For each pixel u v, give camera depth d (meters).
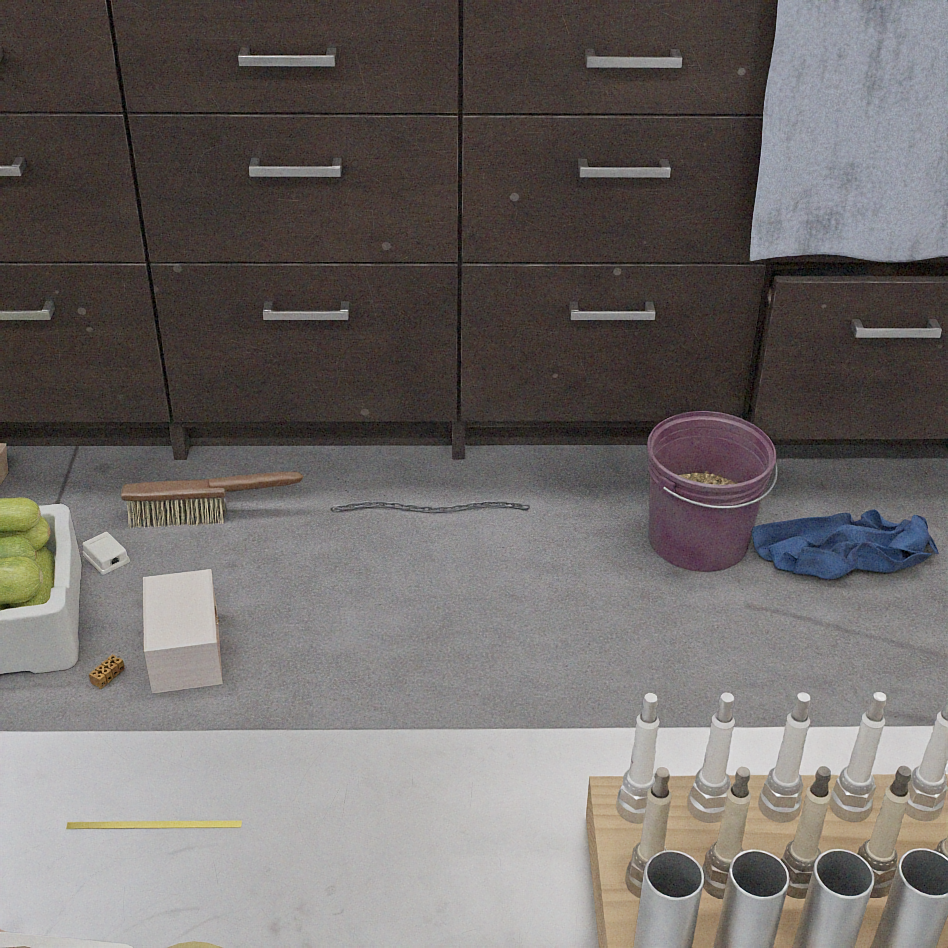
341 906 0.649
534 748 0.727
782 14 1.809
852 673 1.946
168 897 0.652
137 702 1.888
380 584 2.080
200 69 1.885
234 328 2.139
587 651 1.974
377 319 2.133
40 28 1.847
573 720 1.871
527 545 2.155
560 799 0.700
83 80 1.892
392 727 1.857
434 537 2.167
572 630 2.007
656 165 1.984
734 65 1.895
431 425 2.281
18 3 1.826
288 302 2.112
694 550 2.082
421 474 2.294
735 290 2.113
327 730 0.735
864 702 1.902
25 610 1.869
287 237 2.044
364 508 2.222
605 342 2.166
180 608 1.913
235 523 2.189
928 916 0.552
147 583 1.952
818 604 2.056
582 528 2.189
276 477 2.164
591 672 1.942
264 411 2.235
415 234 2.045
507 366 2.190
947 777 0.676
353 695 1.902
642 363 2.191
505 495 2.252
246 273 2.080
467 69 1.892
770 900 0.544
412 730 0.735
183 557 2.124
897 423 2.210
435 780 0.709
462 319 2.136
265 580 2.085
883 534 2.126
